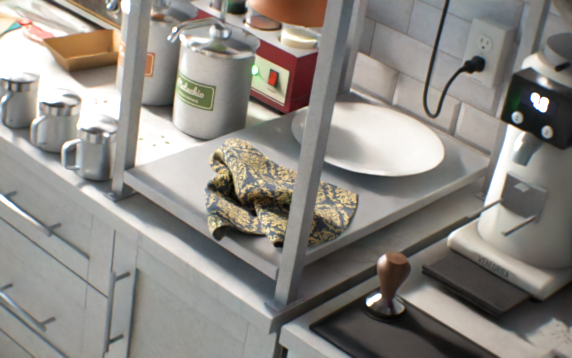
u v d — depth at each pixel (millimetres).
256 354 1725
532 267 1789
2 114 1979
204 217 1755
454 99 2231
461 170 2018
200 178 1857
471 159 2062
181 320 1836
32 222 1969
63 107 1928
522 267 1785
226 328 1755
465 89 2204
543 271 1784
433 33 2218
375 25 2313
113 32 2369
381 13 2289
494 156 2028
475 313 1736
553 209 1748
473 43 2113
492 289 1764
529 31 1911
